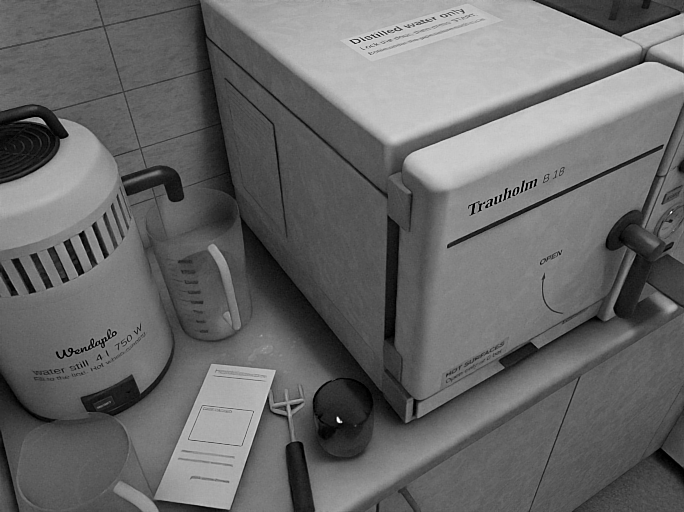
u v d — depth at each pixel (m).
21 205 0.644
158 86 0.972
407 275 0.661
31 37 0.840
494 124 0.614
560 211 0.687
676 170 0.779
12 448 0.843
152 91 0.971
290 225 0.932
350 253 0.773
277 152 0.861
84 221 0.688
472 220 0.605
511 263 0.696
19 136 0.722
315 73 0.696
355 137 0.644
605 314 0.947
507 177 0.595
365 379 0.910
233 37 0.839
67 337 0.753
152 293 0.857
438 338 0.705
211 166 1.109
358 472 0.803
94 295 0.742
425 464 0.819
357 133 0.637
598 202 0.722
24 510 0.780
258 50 0.781
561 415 1.088
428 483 0.934
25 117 0.687
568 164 0.640
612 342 0.952
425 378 0.748
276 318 1.002
